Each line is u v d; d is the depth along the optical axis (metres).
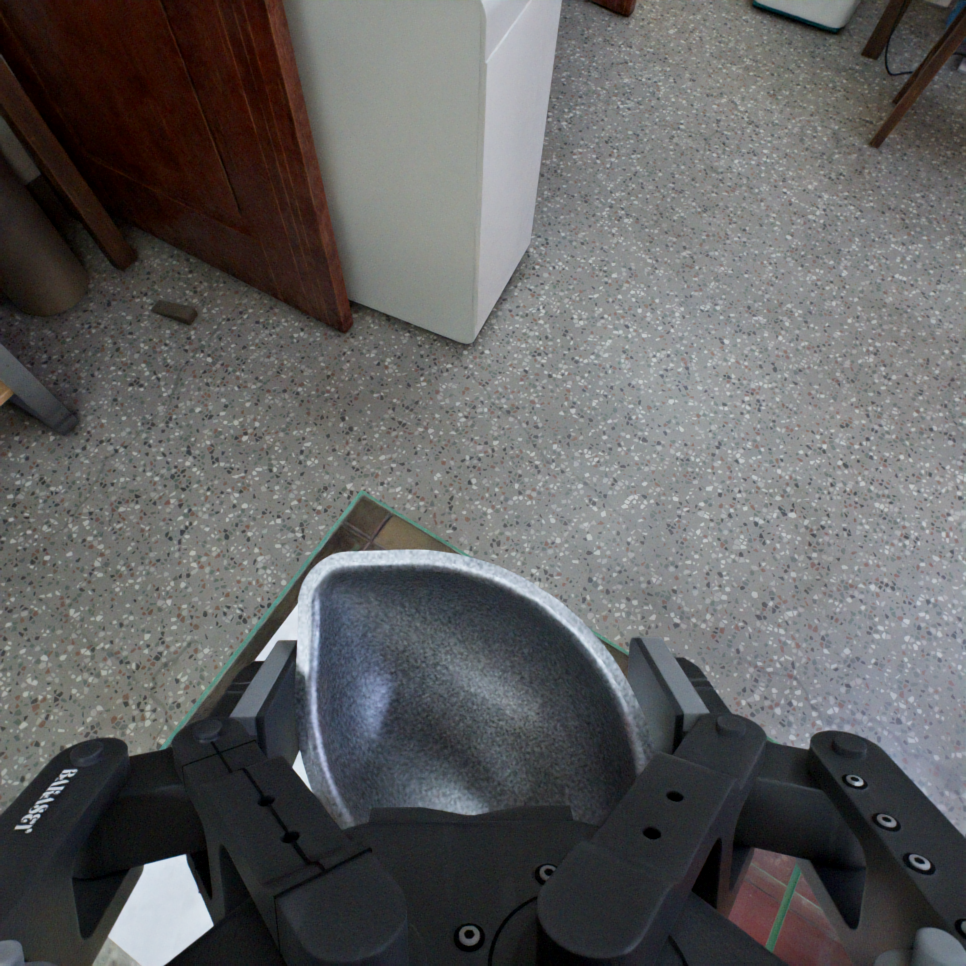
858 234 2.001
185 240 1.831
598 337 1.818
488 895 0.086
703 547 1.577
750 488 1.644
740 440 1.699
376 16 1.098
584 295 1.876
